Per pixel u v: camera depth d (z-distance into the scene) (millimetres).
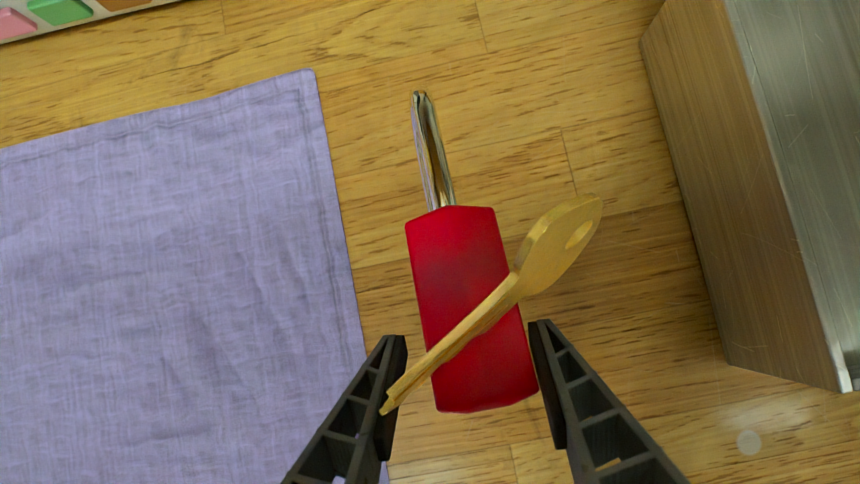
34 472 221
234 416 214
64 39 248
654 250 204
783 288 149
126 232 230
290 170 224
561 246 75
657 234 204
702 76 169
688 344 198
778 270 149
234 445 212
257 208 224
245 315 219
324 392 211
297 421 210
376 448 78
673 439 194
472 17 225
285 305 217
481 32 224
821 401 190
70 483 218
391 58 227
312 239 219
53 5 216
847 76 155
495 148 216
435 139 112
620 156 210
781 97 156
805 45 157
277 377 214
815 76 156
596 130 212
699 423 194
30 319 230
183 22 241
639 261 204
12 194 239
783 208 141
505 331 92
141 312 224
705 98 170
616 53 216
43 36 250
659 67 199
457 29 225
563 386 79
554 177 212
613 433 72
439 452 204
